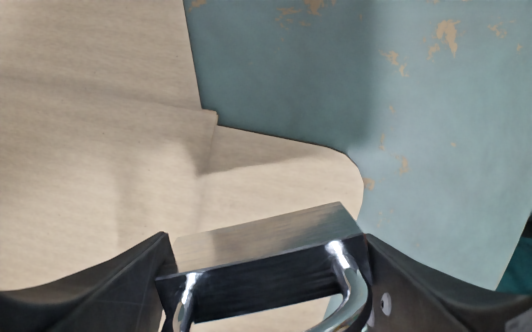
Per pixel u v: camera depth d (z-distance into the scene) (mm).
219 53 194
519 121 201
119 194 214
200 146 205
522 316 52
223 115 203
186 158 207
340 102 201
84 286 89
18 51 191
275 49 193
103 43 190
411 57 193
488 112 200
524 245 820
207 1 187
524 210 218
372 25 189
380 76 196
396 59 193
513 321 54
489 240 224
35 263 230
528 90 196
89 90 198
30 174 212
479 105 199
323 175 209
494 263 229
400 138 206
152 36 189
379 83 197
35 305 64
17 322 57
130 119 202
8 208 219
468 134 204
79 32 188
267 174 209
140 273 117
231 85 199
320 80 197
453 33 189
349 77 197
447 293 85
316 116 203
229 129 203
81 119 202
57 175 212
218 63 196
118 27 188
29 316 61
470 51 191
